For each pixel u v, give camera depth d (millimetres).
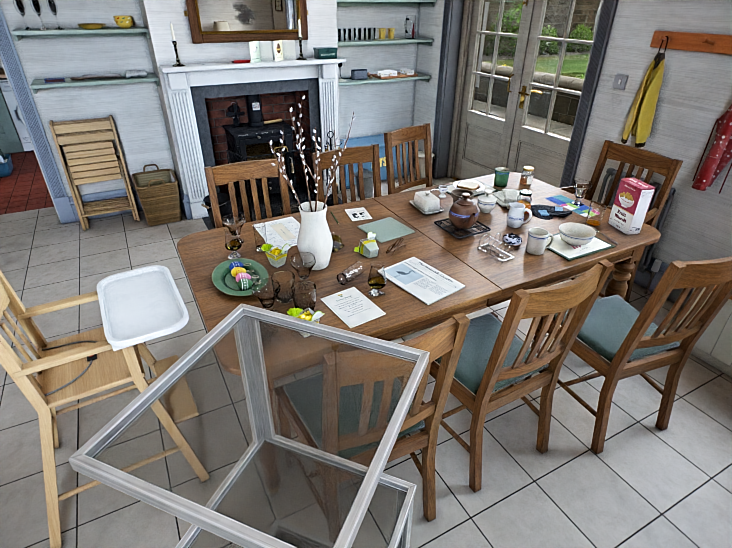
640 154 2684
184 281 3214
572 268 1925
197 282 1791
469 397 1723
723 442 2080
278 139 4112
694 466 1972
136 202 4208
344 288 1761
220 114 4186
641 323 1676
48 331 2729
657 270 3005
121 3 3526
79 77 3463
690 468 1964
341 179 2709
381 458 630
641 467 1966
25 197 4514
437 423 1545
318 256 1820
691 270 1540
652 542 1696
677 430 2135
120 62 3691
